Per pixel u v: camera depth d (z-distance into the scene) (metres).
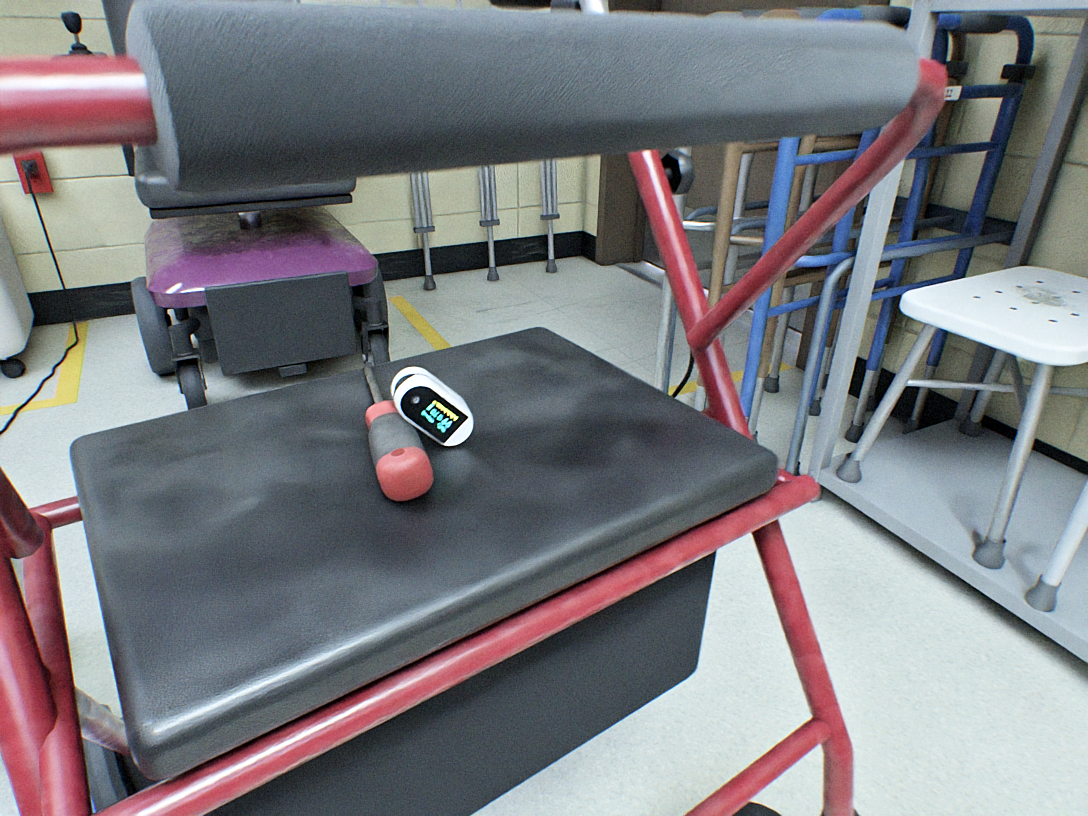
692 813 0.503
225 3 0.165
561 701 0.496
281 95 0.165
